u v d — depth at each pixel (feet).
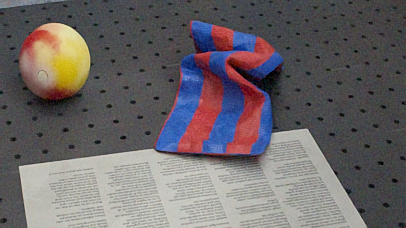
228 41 2.614
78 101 2.629
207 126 2.538
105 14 3.097
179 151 2.418
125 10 3.132
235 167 2.412
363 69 2.906
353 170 2.442
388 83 2.843
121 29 3.015
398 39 3.097
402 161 2.493
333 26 3.143
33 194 2.257
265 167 2.421
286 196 2.323
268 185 2.356
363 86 2.816
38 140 2.454
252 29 3.081
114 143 2.467
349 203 2.317
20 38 2.916
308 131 2.581
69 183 2.304
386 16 3.238
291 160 2.456
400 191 2.378
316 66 2.900
